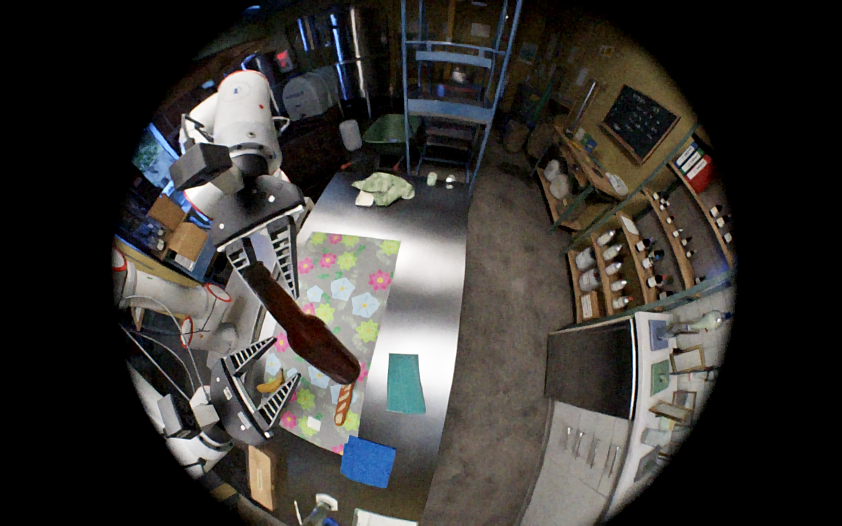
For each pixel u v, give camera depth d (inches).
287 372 18.11
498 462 34.55
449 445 38.11
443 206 30.05
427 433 16.27
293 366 18.58
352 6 38.05
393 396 18.14
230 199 4.77
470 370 48.25
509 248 66.12
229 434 3.43
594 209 55.51
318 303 22.46
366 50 67.35
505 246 66.42
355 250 26.04
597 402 23.12
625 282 33.68
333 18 39.72
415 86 124.37
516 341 51.79
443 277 24.69
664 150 18.25
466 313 55.60
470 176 83.23
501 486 29.92
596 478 12.01
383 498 11.51
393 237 27.14
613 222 45.19
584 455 18.90
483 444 37.88
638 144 27.29
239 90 3.24
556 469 23.30
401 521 9.52
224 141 3.59
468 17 60.78
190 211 33.53
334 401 17.30
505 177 84.95
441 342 21.13
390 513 10.24
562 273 62.36
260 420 4.54
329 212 29.19
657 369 14.43
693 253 14.48
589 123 49.51
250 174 4.81
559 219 60.58
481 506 26.37
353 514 9.45
